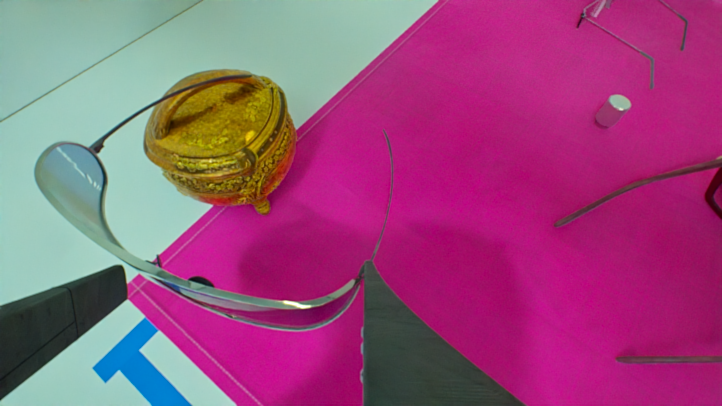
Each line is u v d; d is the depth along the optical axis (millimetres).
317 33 444
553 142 362
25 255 298
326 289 285
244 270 292
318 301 131
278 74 408
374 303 109
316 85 400
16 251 299
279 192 329
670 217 321
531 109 384
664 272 295
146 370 256
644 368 260
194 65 413
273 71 410
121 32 417
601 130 370
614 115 351
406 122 373
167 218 316
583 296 285
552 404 248
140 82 399
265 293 283
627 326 274
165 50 425
